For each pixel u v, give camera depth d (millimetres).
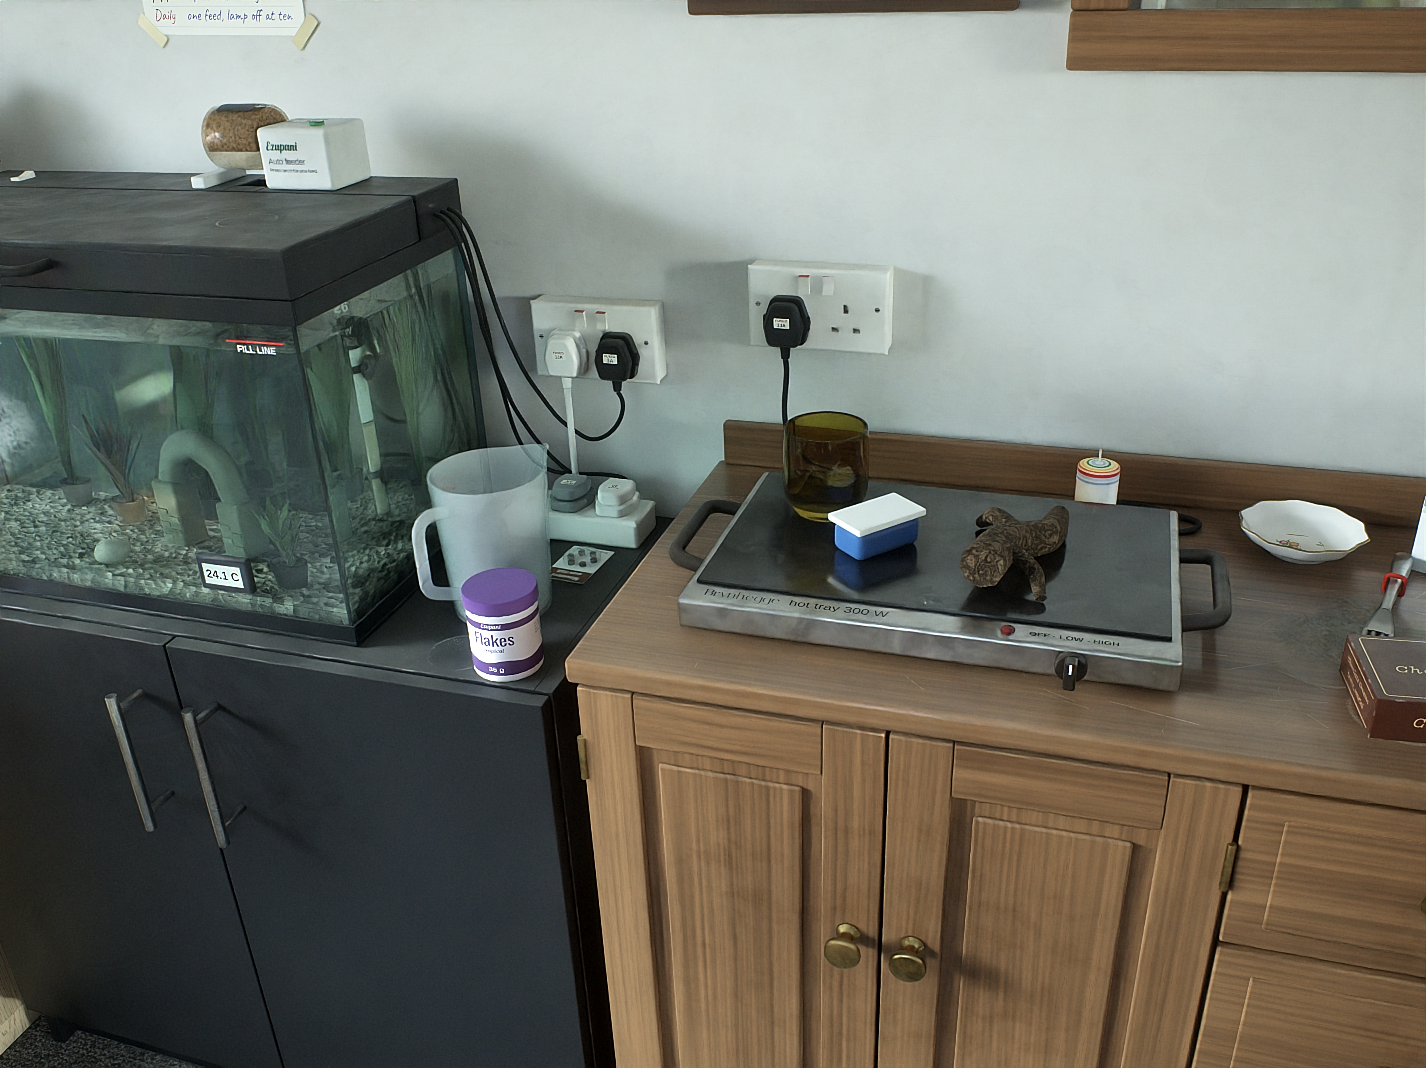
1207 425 1220
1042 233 1188
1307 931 915
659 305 1332
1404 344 1131
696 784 1043
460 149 1336
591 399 1423
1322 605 1052
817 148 1218
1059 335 1226
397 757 1193
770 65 1197
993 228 1200
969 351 1261
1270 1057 978
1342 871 884
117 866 1420
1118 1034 1028
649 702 1017
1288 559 1121
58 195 1296
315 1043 1454
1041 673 959
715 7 1167
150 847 1383
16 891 1512
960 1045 1083
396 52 1310
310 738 1220
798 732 983
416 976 1336
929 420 1308
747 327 1325
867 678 980
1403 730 875
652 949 1149
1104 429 1254
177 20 1371
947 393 1288
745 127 1231
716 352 1349
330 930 1347
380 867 1274
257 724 1235
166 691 1256
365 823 1250
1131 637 951
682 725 1017
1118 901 962
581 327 1346
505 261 1379
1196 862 922
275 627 1226
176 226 1128
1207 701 933
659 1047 1206
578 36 1242
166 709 1269
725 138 1242
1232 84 1081
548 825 1170
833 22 1162
